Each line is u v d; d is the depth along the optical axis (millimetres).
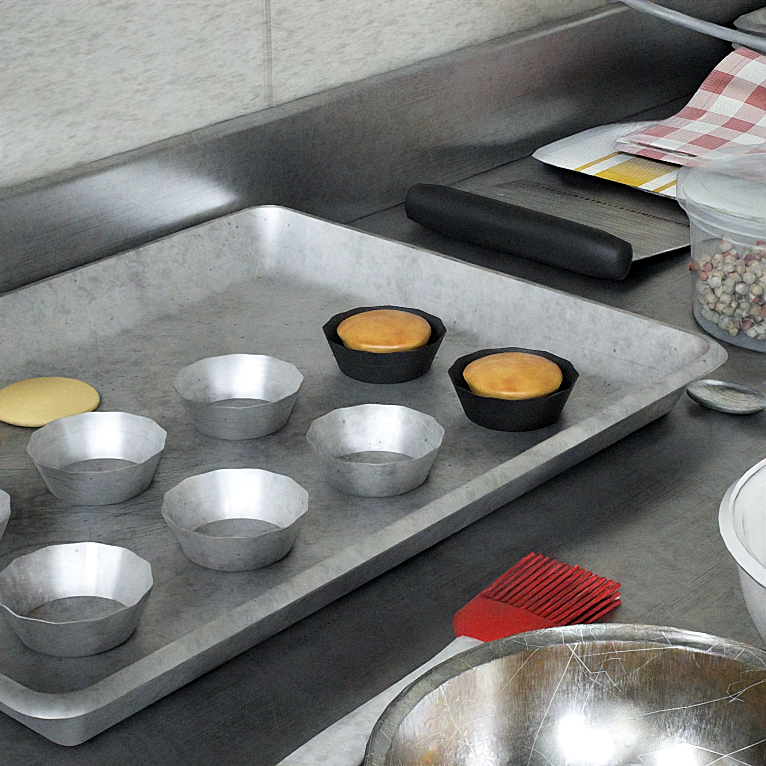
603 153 1269
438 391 950
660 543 819
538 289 986
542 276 1095
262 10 1108
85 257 1022
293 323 1027
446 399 941
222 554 785
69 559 772
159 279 1043
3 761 681
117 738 693
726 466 883
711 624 761
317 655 742
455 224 1137
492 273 1004
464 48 1231
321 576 729
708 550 814
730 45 1441
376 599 779
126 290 1028
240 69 1108
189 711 708
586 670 648
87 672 726
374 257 1051
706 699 644
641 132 1259
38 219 991
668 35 1375
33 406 926
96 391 943
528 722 646
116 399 942
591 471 879
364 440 889
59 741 681
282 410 902
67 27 1006
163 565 798
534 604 758
